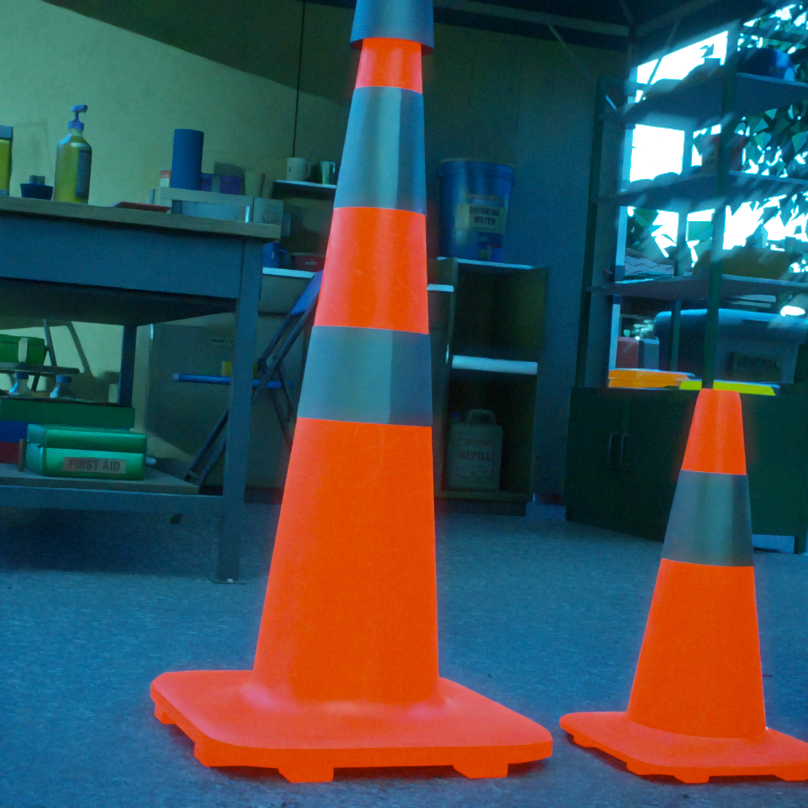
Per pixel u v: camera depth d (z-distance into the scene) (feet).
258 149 20.136
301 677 5.676
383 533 5.715
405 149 5.859
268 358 18.119
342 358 5.773
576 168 21.579
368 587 5.683
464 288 20.793
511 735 5.597
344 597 5.673
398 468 5.760
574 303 21.624
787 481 16.494
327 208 20.158
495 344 20.733
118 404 12.120
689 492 6.028
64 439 10.492
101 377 19.543
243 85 20.054
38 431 10.719
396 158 5.840
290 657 5.712
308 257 18.673
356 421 5.732
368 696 5.651
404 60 5.889
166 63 19.717
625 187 21.637
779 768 5.746
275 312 18.140
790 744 6.025
